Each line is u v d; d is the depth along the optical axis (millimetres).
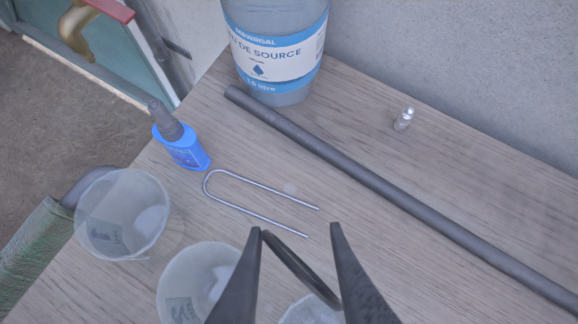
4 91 1347
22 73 1374
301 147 363
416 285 318
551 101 319
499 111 362
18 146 1273
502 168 355
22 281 377
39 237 373
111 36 957
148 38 593
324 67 395
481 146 363
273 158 359
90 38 1075
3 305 368
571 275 321
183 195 346
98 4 418
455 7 294
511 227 336
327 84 388
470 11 289
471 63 331
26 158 1257
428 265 324
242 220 338
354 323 93
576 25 256
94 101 1333
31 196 1211
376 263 325
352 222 337
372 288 104
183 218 339
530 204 343
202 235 333
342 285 109
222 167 356
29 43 1421
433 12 308
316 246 330
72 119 1308
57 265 324
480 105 369
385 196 335
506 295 316
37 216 384
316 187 349
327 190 348
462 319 309
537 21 268
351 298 101
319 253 328
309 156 360
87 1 420
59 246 397
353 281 107
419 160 358
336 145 364
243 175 353
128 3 522
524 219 338
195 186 349
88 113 1317
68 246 330
